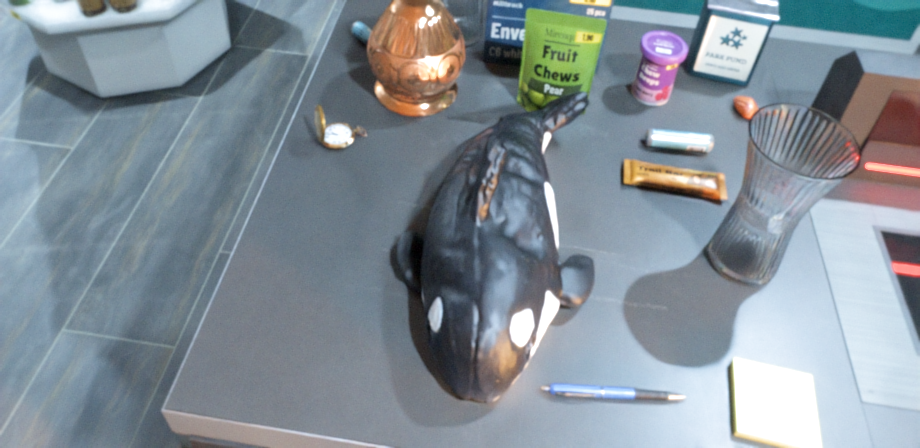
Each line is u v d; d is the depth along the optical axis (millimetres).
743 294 747
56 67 2356
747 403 652
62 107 2307
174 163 2155
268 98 2376
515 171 743
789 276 766
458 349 619
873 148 835
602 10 922
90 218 1997
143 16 2070
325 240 774
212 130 2260
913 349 710
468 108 933
